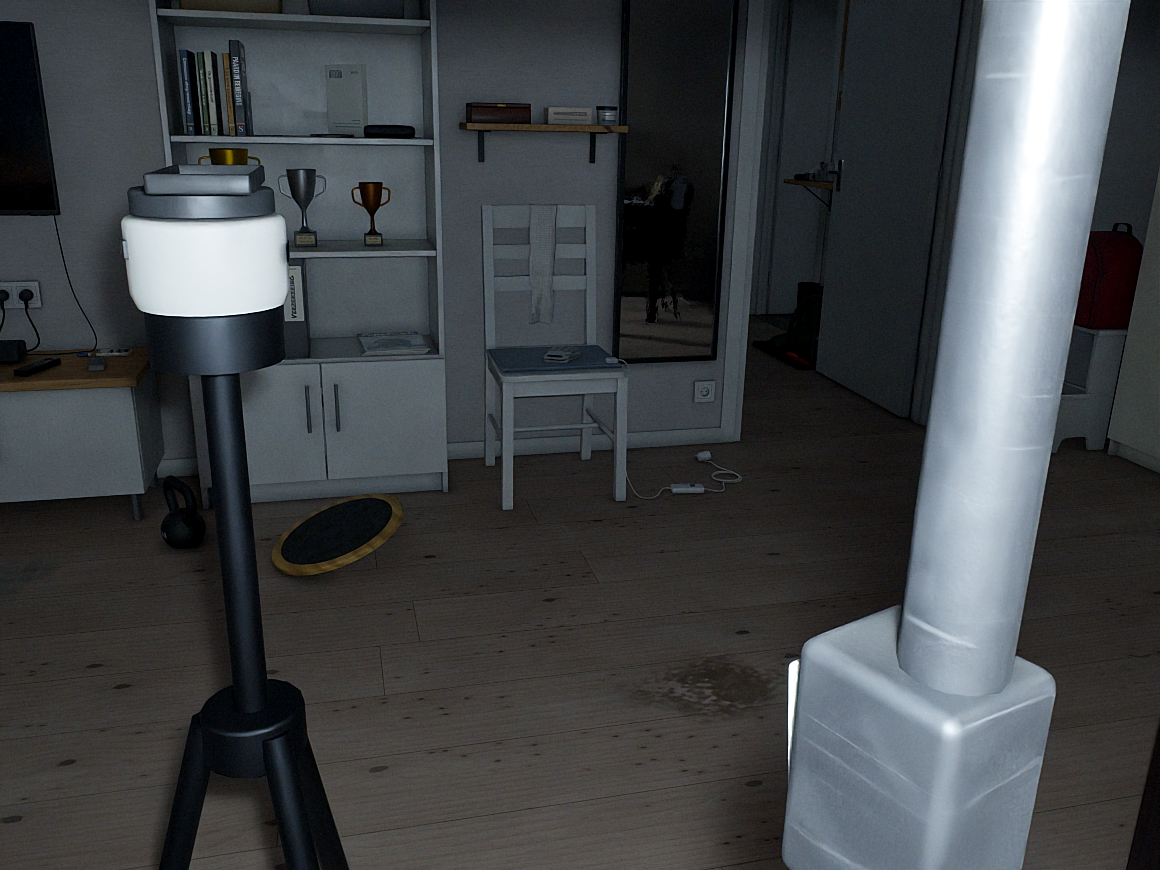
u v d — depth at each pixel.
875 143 4.410
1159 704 2.188
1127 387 3.748
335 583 2.683
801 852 0.216
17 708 2.092
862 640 0.206
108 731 2.020
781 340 5.593
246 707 0.756
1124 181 4.035
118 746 1.973
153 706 2.108
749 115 3.560
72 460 2.939
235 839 1.725
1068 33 0.150
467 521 3.116
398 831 1.752
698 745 2.012
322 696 2.157
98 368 2.953
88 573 2.714
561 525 3.099
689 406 3.864
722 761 1.962
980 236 0.164
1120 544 3.037
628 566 2.821
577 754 1.975
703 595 2.655
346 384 3.140
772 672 2.286
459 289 3.502
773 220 6.486
